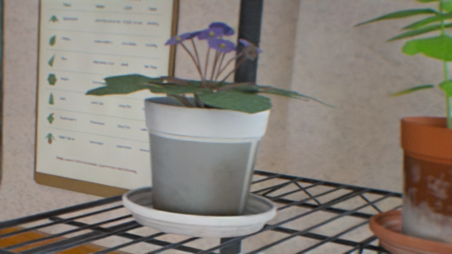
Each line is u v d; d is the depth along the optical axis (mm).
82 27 1105
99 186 1139
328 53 928
